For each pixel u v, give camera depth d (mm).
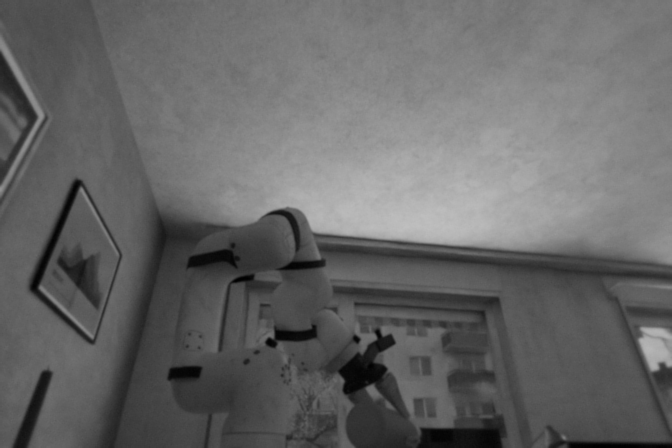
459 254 3299
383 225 2922
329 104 1991
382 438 632
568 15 1621
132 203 2227
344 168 2394
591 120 2091
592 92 1941
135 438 2331
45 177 1365
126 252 2204
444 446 2409
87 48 1569
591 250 3258
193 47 1727
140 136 2163
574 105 2007
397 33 1681
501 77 1866
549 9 1600
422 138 2191
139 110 2014
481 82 1889
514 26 1659
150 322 2685
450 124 2107
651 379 3125
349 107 2008
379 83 1889
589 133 2169
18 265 1261
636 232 3029
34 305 1369
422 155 2304
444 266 3323
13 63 1139
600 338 3237
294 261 706
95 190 1753
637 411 2967
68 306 1581
